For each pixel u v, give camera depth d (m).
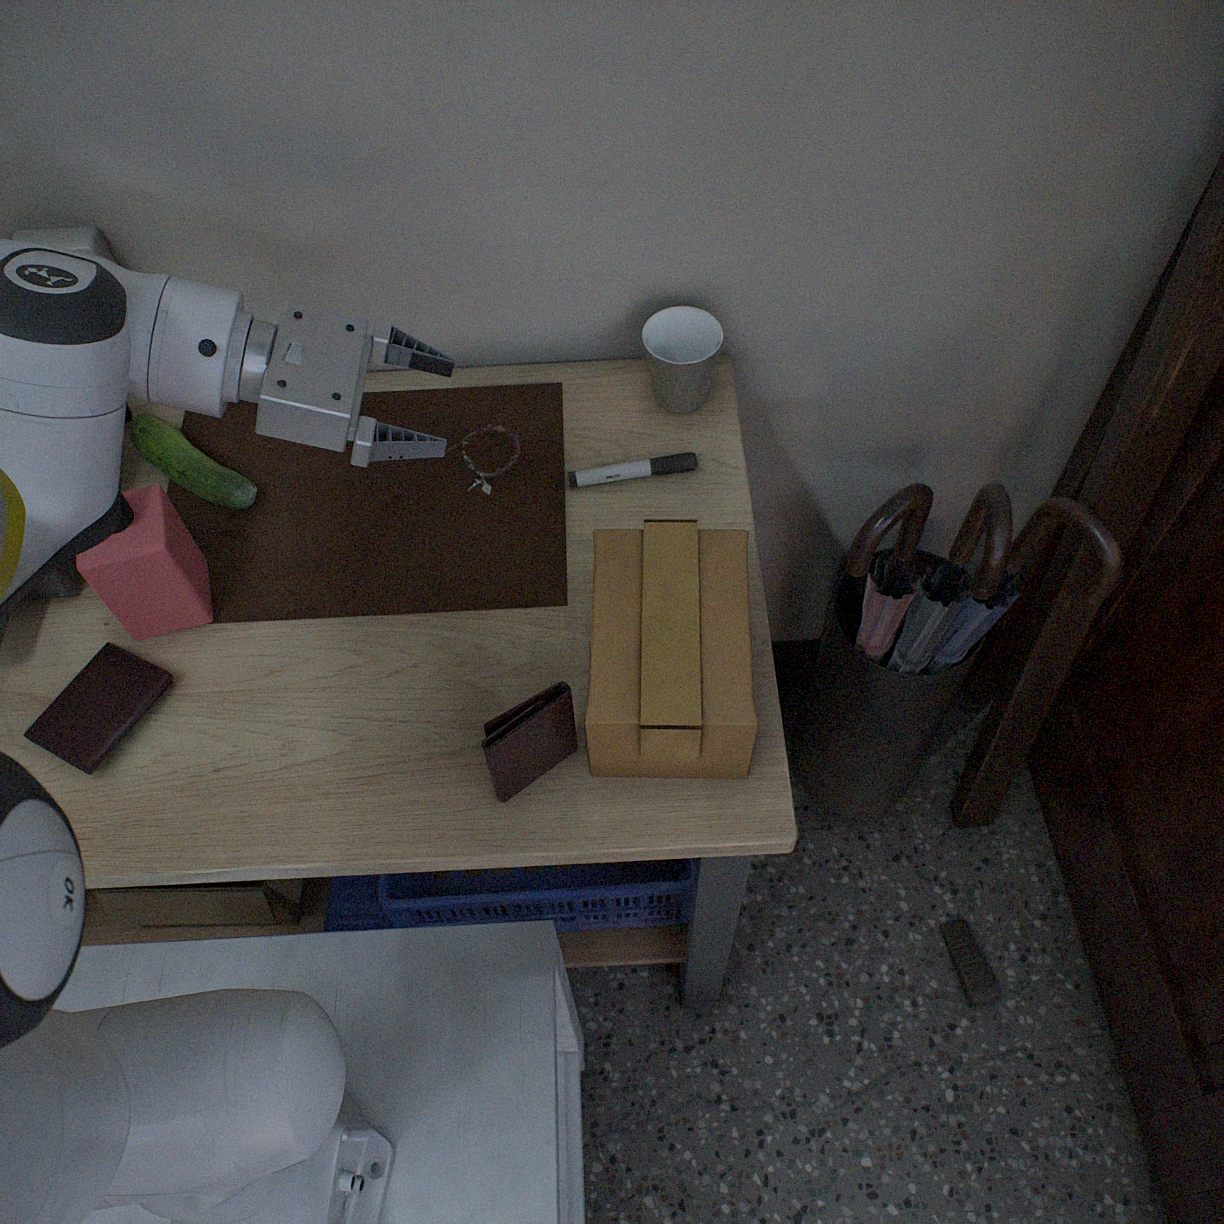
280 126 0.972
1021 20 0.919
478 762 0.966
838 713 1.526
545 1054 0.963
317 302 1.144
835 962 1.646
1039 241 1.117
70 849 0.386
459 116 0.971
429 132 0.983
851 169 1.035
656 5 0.895
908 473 1.430
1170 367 1.033
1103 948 1.572
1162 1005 1.412
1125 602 1.448
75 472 0.657
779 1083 1.557
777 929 1.675
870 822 1.763
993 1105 1.535
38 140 0.973
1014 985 1.621
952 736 1.841
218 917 1.401
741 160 1.022
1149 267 1.153
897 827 1.758
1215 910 1.279
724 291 1.155
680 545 0.948
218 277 1.111
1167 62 0.957
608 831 0.929
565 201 1.051
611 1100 1.551
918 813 1.769
